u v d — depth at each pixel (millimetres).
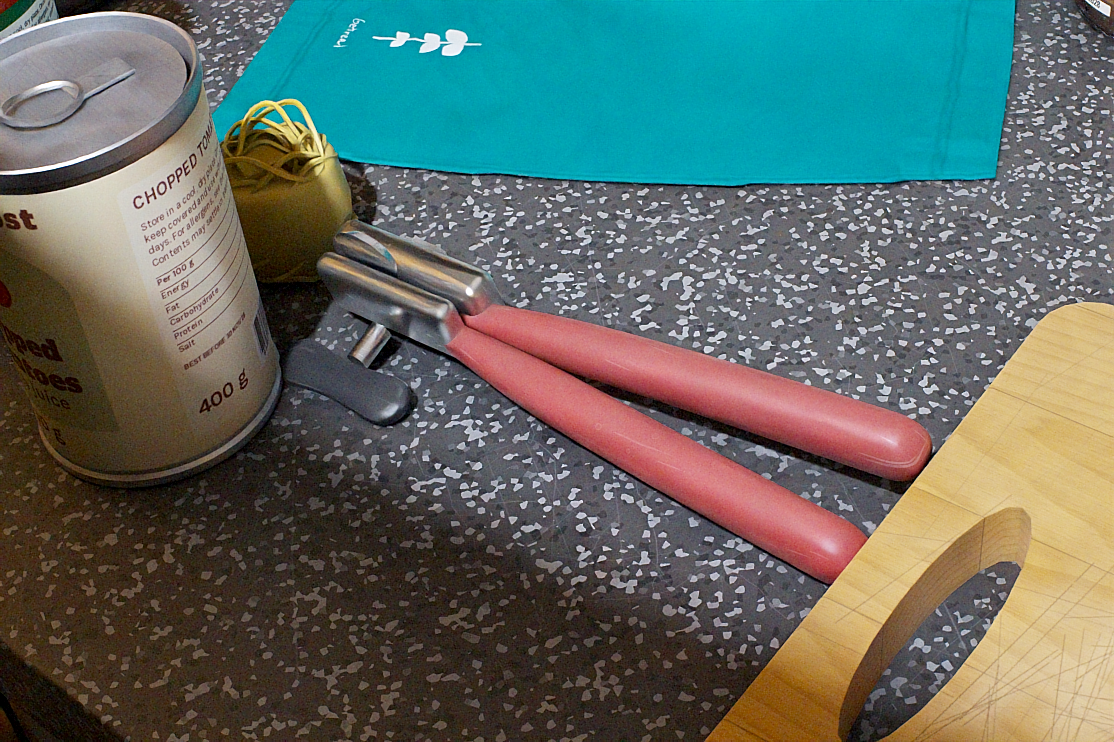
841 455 442
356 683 425
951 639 416
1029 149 559
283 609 445
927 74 593
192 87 432
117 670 435
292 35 656
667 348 467
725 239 540
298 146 526
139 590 455
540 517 460
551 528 457
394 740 411
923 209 541
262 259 533
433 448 484
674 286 525
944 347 493
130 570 461
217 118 618
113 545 468
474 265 543
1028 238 525
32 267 432
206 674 431
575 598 438
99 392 459
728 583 437
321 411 500
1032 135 565
